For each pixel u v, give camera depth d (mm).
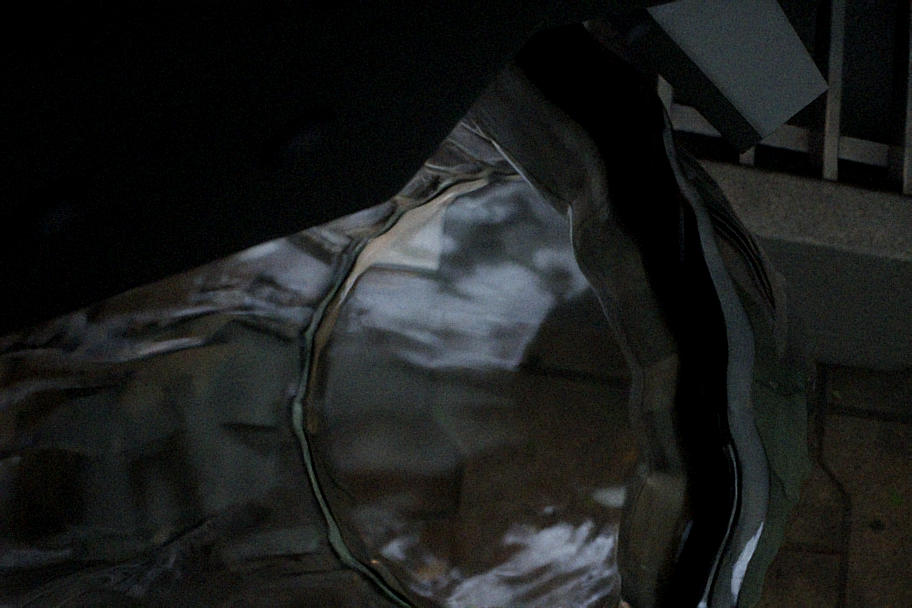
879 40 1310
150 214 51
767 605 1380
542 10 56
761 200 1035
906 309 1191
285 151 54
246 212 55
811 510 1394
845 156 1100
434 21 52
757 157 1275
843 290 1152
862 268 1090
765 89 106
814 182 1047
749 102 107
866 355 1355
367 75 52
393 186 62
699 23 88
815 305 1201
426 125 59
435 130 60
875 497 1413
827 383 1404
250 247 58
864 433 1411
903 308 1189
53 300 51
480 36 55
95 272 51
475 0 52
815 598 1394
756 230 1036
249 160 52
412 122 58
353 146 56
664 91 1038
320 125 54
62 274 50
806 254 1067
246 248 58
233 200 54
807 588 1392
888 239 1061
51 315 52
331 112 53
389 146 58
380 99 54
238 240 57
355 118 54
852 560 1405
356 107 54
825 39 1080
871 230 1057
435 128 59
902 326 1244
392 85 54
